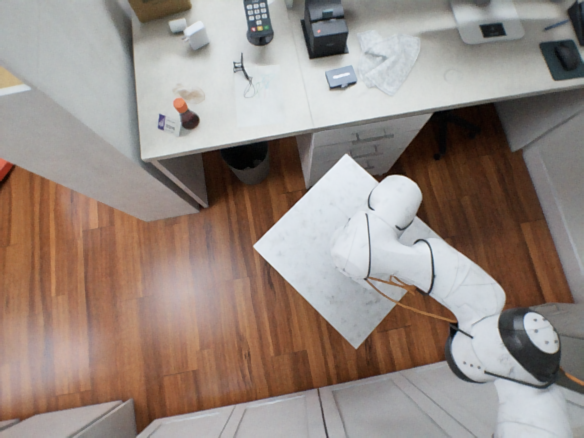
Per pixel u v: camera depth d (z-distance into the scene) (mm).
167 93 1081
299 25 1139
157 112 1065
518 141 1751
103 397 1546
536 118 1598
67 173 1019
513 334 493
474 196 1763
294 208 1030
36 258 1699
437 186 1777
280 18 1146
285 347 1596
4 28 569
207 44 1123
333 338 1604
